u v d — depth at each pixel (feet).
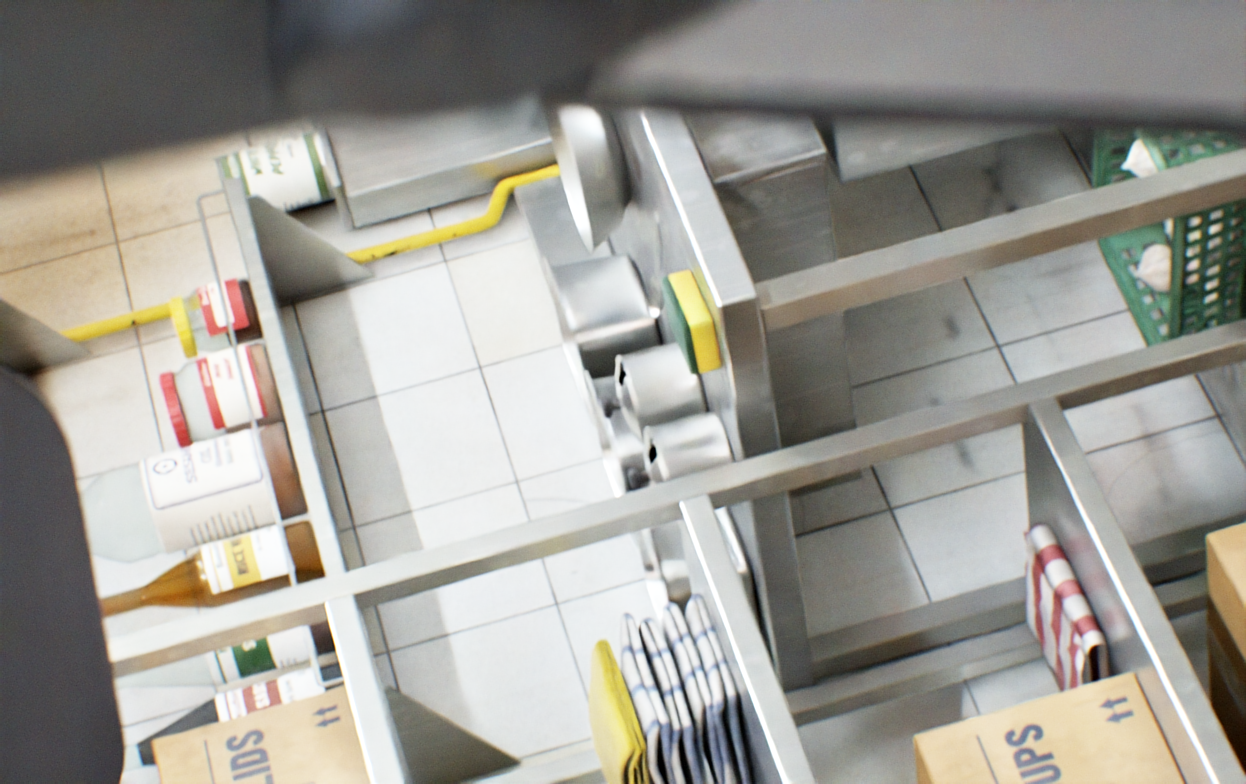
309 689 11.400
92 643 0.459
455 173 13.595
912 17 0.177
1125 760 9.864
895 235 13.272
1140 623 9.856
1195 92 0.204
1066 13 0.183
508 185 13.639
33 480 0.461
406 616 12.227
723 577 10.200
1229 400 12.152
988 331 12.834
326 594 10.363
